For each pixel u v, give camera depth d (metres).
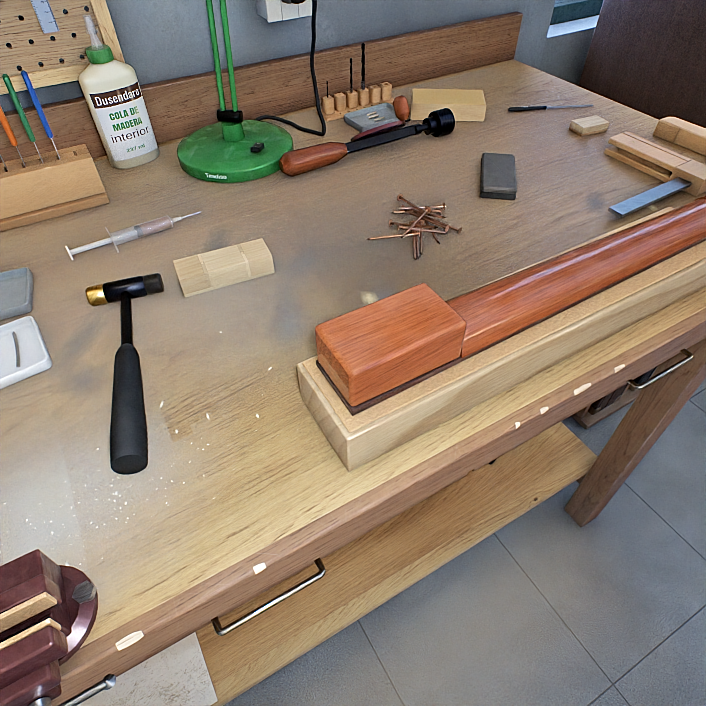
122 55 0.680
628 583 1.192
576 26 1.109
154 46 0.716
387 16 0.857
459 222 0.627
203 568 0.344
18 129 0.682
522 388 0.447
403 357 0.352
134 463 0.382
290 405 0.437
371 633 1.125
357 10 0.826
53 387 0.454
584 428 1.486
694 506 1.320
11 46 0.638
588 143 0.769
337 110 0.845
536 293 0.421
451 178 0.701
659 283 0.470
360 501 0.376
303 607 0.978
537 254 0.580
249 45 0.777
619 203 0.626
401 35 0.883
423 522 1.091
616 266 0.452
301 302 0.528
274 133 0.748
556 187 0.682
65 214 0.647
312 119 0.840
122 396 0.415
